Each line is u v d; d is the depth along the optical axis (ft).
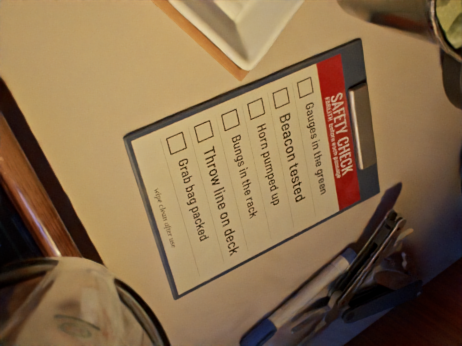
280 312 2.084
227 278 1.976
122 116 1.645
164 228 1.794
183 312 1.936
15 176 1.453
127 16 1.569
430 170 2.259
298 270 2.107
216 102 1.748
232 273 1.979
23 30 1.465
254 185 1.896
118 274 1.786
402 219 2.070
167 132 1.704
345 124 1.989
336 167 2.026
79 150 1.619
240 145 1.828
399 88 2.068
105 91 1.603
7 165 1.438
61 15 1.494
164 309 1.899
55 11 1.485
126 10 1.564
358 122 1.982
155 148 1.702
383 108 2.062
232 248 1.930
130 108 1.649
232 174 1.846
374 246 2.137
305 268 2.120
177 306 1.918
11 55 1.469
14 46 1.466
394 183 2.193
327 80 1.902
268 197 1.935
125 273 1.796
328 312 2.158
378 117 2.064
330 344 2.295
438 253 2.424
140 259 1.805
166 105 1.694
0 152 1.421
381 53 1.987
